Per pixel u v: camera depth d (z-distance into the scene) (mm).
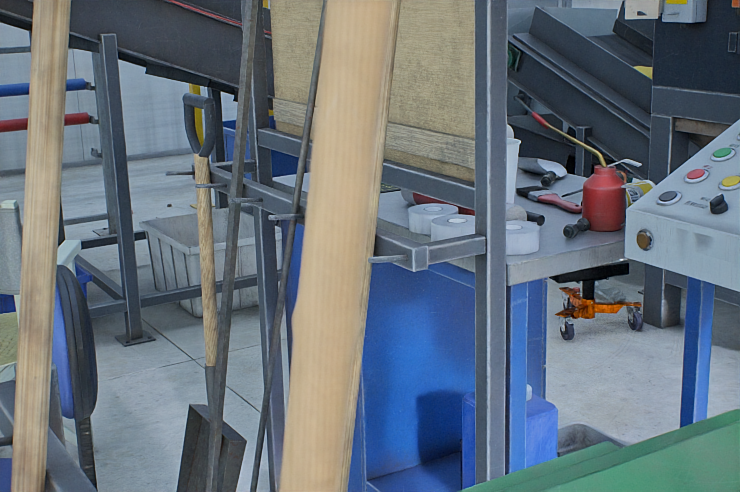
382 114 1710
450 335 2453
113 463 2950
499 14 1661
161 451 3015
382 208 2210
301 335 478
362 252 477
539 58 4697
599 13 5345
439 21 1861
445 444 2517
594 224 1970
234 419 3214
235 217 2201
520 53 4813
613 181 1953
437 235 1908
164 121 7678
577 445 2546
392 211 2181
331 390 481
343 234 466
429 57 1906
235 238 2211
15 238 2358
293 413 486
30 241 899
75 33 3574
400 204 2242
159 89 7607
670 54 3628
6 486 1662
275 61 2445
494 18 1658
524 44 4795
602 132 4452
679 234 1690
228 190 2281
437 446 2505
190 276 4099
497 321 1796
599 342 3765
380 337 2349
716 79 3475
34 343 915
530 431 2146
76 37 4025
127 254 3822
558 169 2496
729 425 947
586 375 3473
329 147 461
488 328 1790
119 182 3749
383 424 2406
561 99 4640
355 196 465
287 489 492
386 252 1744
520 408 1895
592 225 1973
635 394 3312
